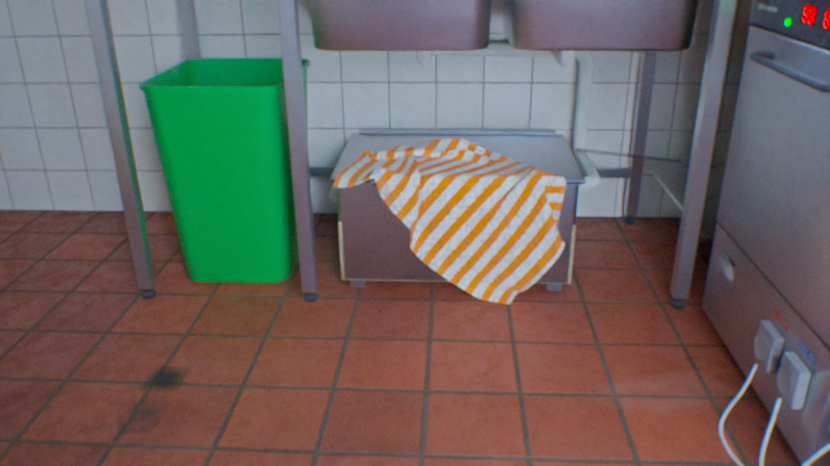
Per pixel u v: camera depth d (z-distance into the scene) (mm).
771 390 1348
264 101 1707
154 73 2258
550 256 1735
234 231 1873
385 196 1714
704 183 1652
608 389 1484
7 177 2436
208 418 1409
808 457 1202
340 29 1638
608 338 1669
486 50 2082
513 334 1690
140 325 1745
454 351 1625
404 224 1814
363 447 1326
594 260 2060
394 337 1683
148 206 2451
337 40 1649
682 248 1723
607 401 1447
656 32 1600
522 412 1417
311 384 1512
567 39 1619
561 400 1452
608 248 2135
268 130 1742
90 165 2400
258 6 2155
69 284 1952
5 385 1516
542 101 2225
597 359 1588
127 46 2227
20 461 1295
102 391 1494
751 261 1454
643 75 2106
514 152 1946
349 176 1760
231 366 1577
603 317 1759
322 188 2387
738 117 1516
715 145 2250
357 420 1400
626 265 2027
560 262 1833
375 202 1757
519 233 1758
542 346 1640
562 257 1826
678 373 1534
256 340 1676
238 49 2211
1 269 2043
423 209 1779
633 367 1557
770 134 1360
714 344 1639
